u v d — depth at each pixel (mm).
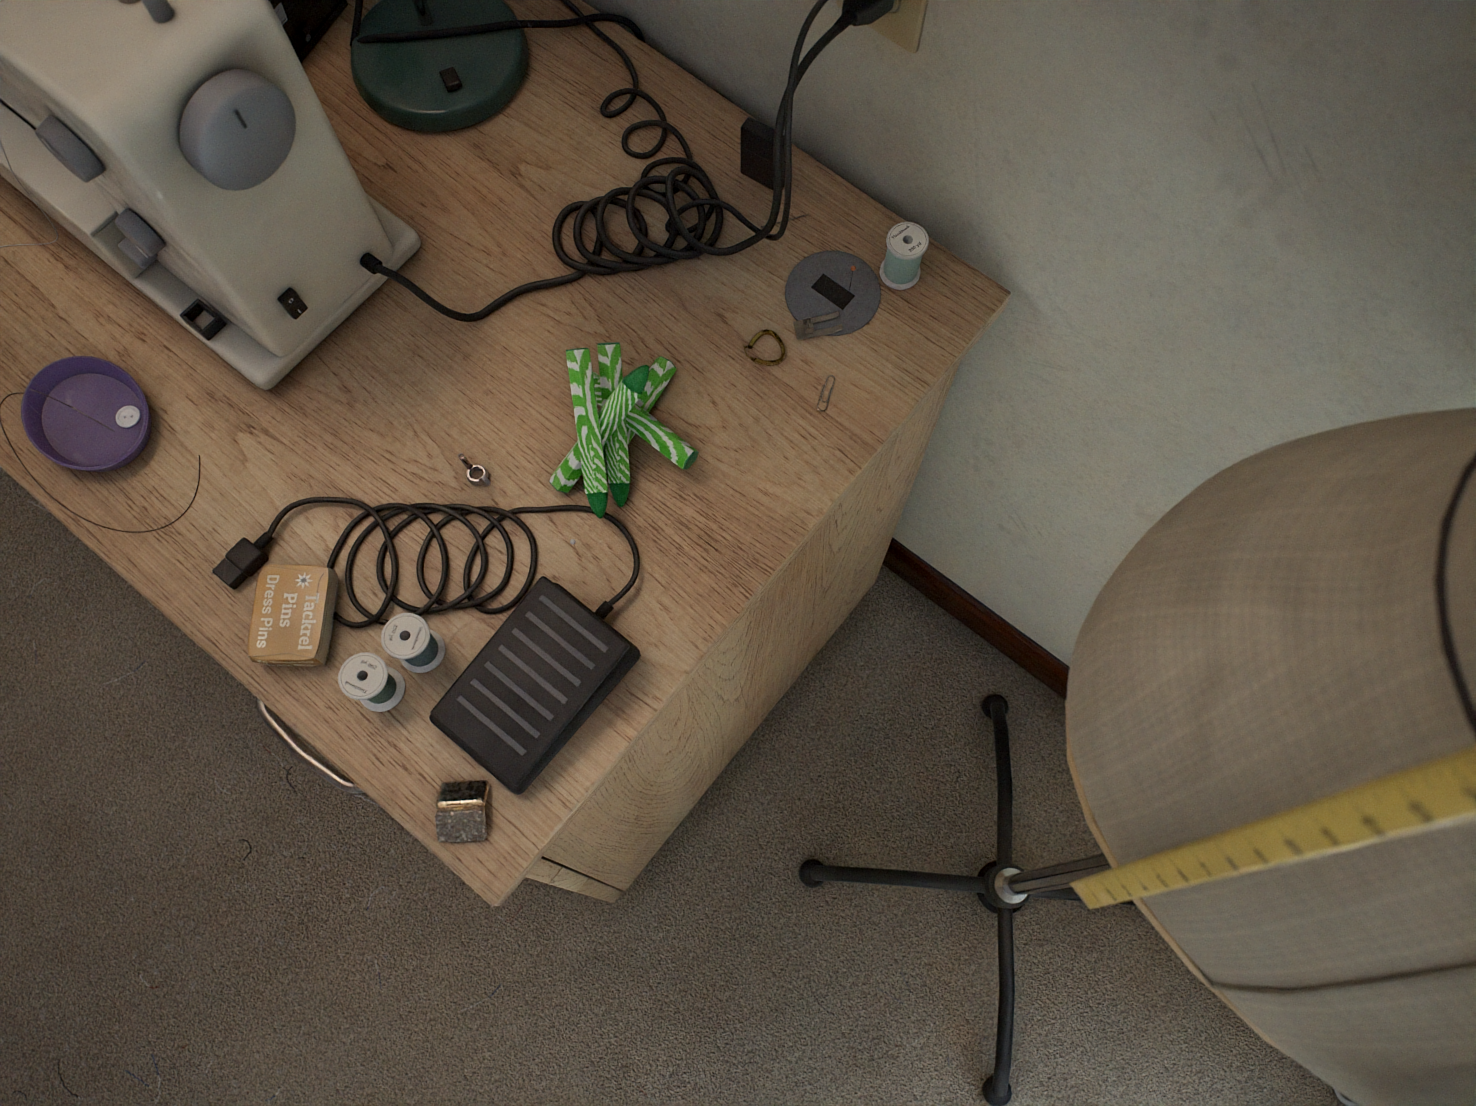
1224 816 465
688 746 1107
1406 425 452
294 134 691
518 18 988
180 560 835
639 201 932
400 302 902
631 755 884
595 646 766
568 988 1447
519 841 772
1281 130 656
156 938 1466
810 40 869
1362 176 644
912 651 1584
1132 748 516
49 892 1483
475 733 766
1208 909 509
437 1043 1427
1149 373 908
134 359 886
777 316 899
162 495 851
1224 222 738
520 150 946
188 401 875
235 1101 1406
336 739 794
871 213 928
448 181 937
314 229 793
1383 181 637
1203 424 913
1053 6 695
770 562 835
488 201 931
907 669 1576
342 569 833
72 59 624
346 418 870
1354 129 624
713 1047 1426
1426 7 548
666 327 896
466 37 951
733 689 1113
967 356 1065
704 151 947
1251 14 612
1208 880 438
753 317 899
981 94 793
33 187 824
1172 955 1461
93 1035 1429
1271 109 650
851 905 1478
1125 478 1050
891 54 822
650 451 863
